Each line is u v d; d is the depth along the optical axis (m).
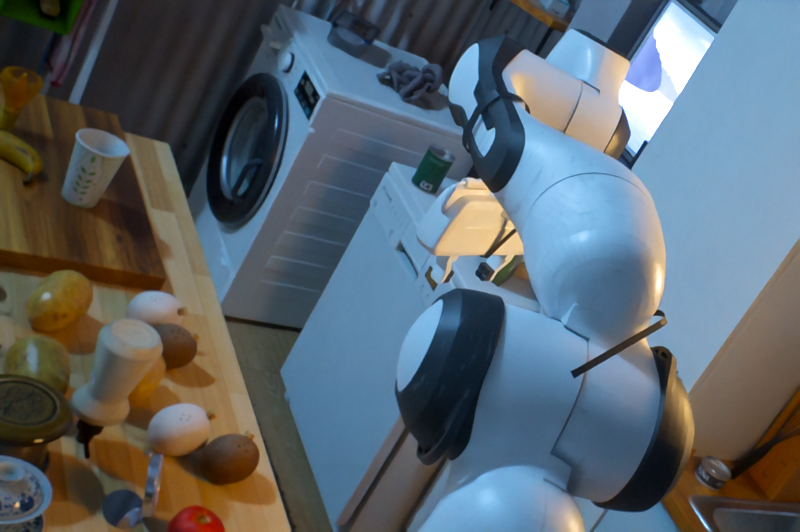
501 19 3.899
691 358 2.118
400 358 0.715
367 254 2.827
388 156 3.237
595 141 1.033
